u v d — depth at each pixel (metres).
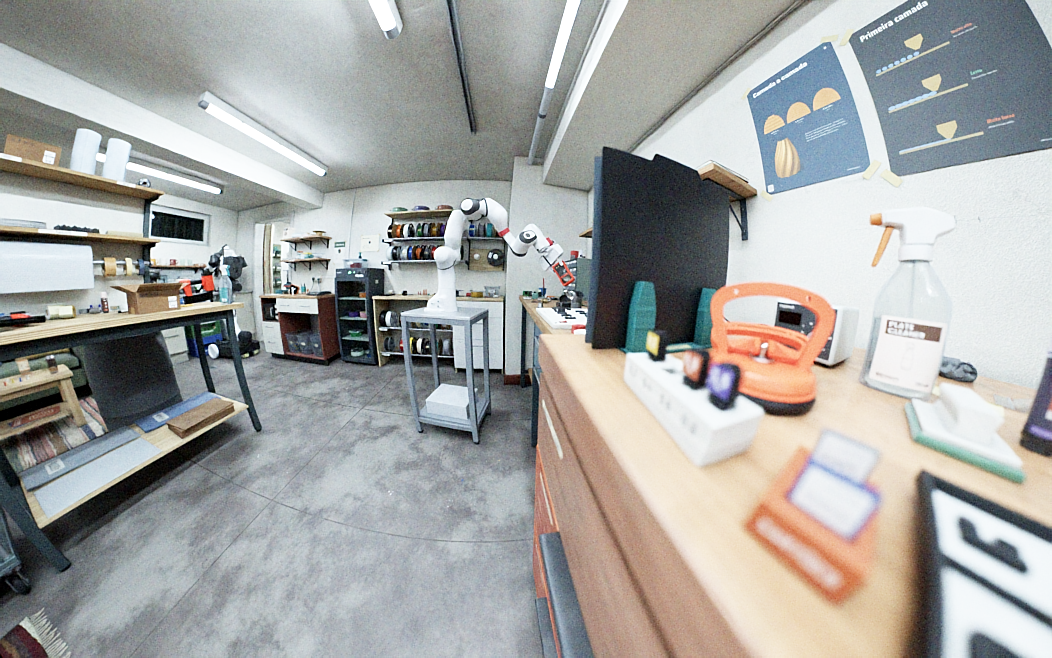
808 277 0.338
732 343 0.170
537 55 0.730
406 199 2.240
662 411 0.117
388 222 2.231
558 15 0.497
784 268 0.409
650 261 0.258
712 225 0.269
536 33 0.595
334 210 2.024
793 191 0.346
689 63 0.466
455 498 0.765
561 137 1.189
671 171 0.242
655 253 0.258
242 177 0.789
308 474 0.585
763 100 0.339
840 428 0.062
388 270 2.309
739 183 0.441
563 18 0.477
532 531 0.642
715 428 0.072
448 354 2.260
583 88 0.745
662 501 0.061
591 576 0.095
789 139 0.311
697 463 0.076
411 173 2.005
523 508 0.762
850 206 0.208
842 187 0.216
